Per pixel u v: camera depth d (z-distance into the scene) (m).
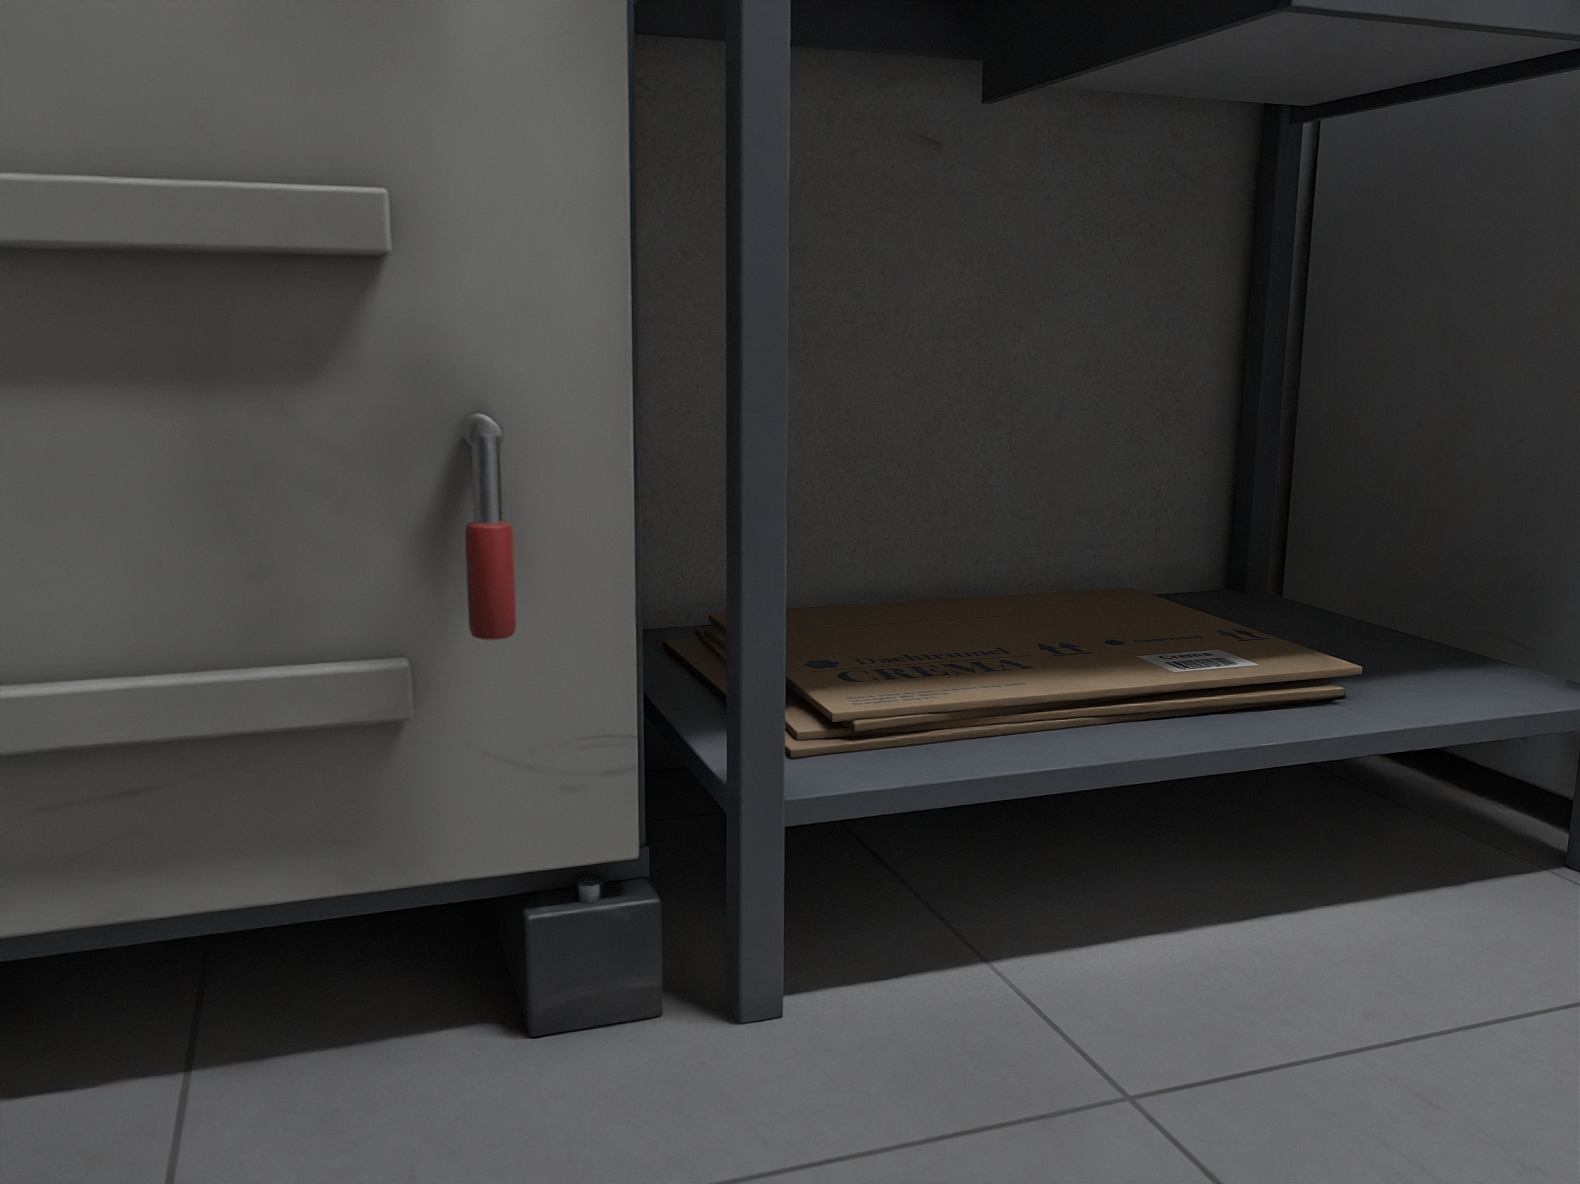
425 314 0.863
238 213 0.799
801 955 1.106
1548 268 1.367
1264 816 1.427
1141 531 1.726
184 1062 0.940
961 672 1.207
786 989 1.050
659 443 1.495
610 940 0.979
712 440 1.515
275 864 0.896
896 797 1.005
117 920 0.870
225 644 0.860
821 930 1.152
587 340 0.900
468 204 0.860
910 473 1.603
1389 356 1.577
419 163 0.845
